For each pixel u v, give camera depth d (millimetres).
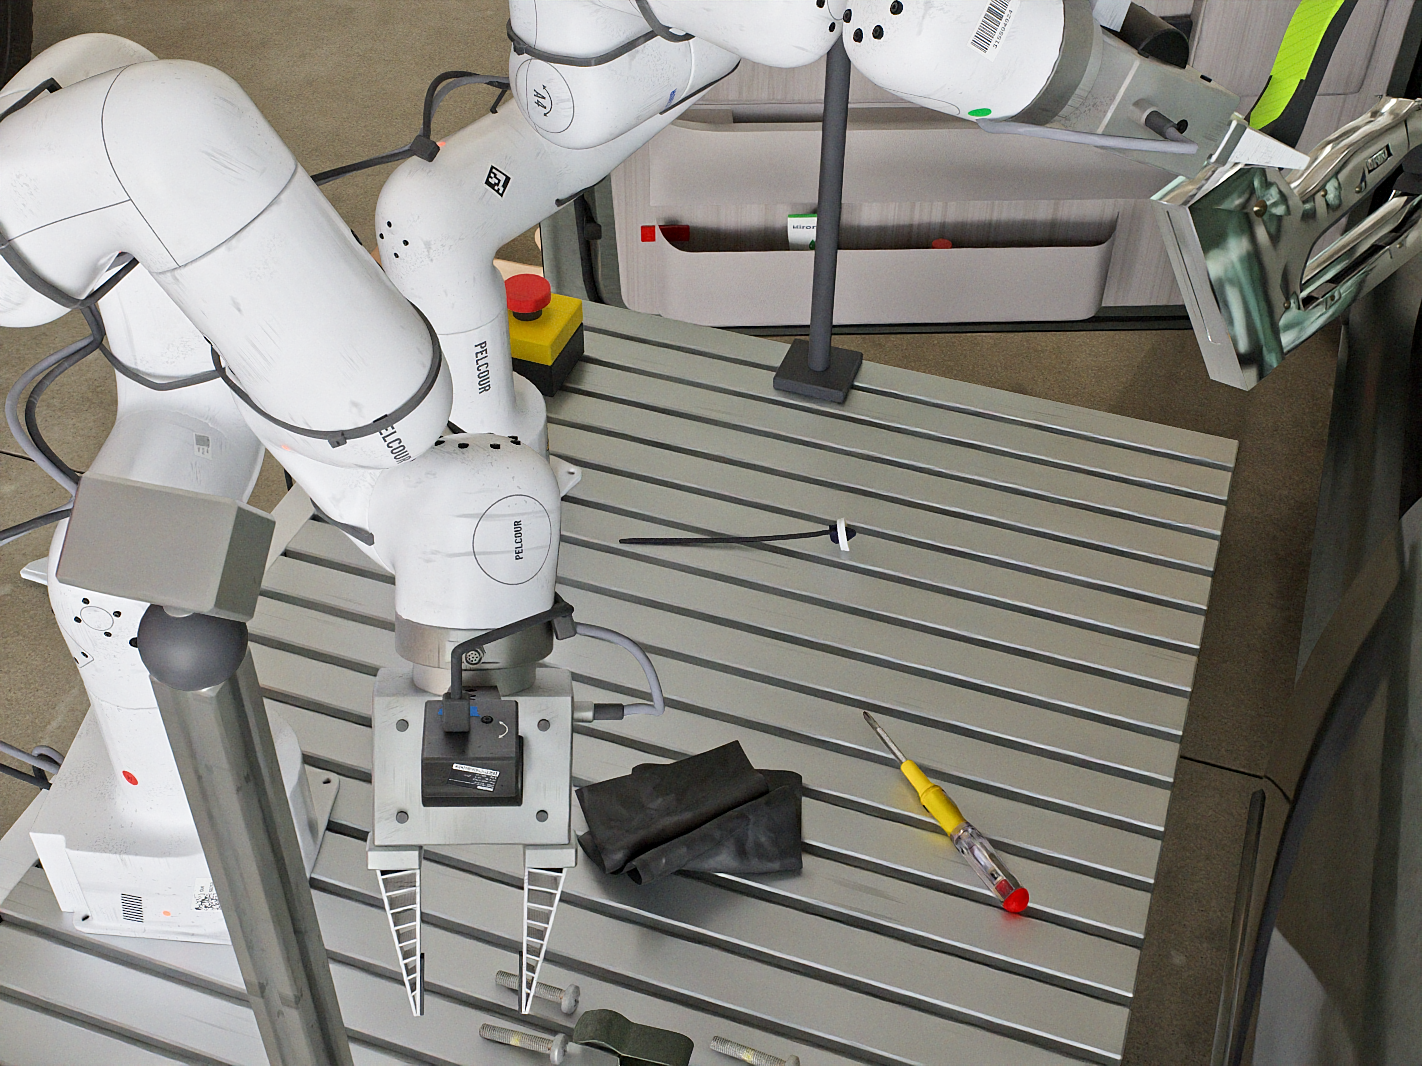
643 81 940
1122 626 1188
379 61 3476
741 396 1387
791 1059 917
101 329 914
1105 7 821
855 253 2029
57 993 958
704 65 982
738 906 1009
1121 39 839
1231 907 1963
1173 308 2212
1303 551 2417
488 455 791
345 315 719
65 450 2540
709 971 975
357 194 3091
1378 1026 860
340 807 1059
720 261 2027
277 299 702
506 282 1352
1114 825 1069
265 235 691
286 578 1210
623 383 1386
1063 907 1012
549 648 827
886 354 2752
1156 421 2634
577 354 1400
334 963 989
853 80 1929
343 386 726
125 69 680
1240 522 2461
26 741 2119
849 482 1299
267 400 739
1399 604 1102
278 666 1147
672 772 1063
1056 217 2089
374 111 3321
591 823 1033
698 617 1199
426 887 1015
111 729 905
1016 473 1310
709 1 825
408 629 806
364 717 1118
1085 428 1352
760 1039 943
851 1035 946
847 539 1233
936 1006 965
